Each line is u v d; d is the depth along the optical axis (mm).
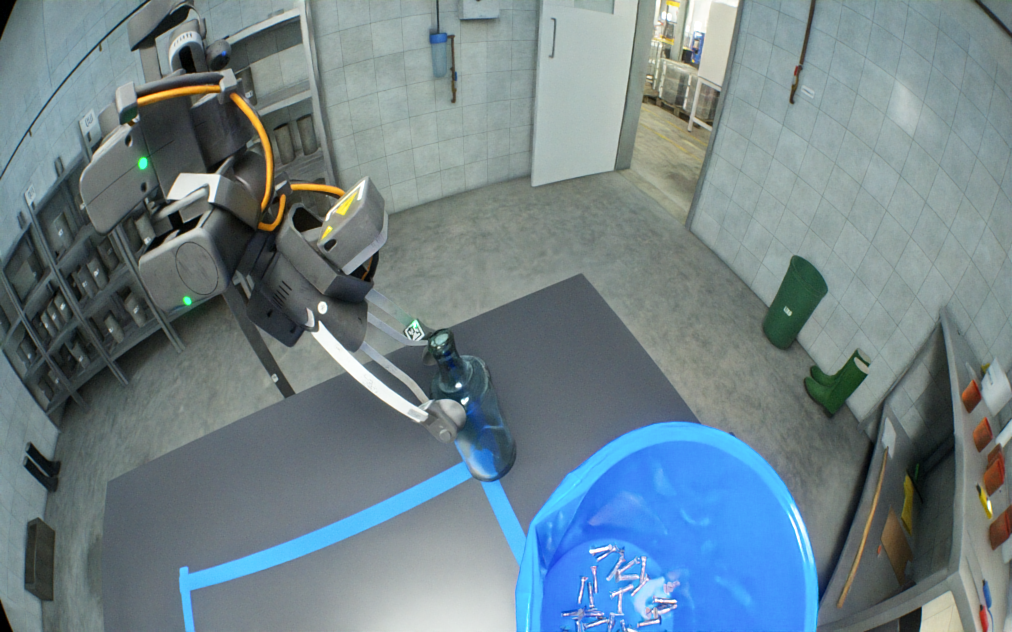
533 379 610
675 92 4624
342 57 1510
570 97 2252
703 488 283
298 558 374
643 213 2469
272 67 1294
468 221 2265
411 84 1844
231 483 420
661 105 4991
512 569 407
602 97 2376
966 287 455
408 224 2235
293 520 409
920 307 785
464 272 1925
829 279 1376
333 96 1621
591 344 666
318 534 404
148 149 84
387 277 1882
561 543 297
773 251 1731
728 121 1745
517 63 2096
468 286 1852
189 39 218
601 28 1983
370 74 1667
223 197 125
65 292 576
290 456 476
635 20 2037
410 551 412
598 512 332
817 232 1387
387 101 1830
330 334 226
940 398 658
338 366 1475
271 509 411
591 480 233
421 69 1815
